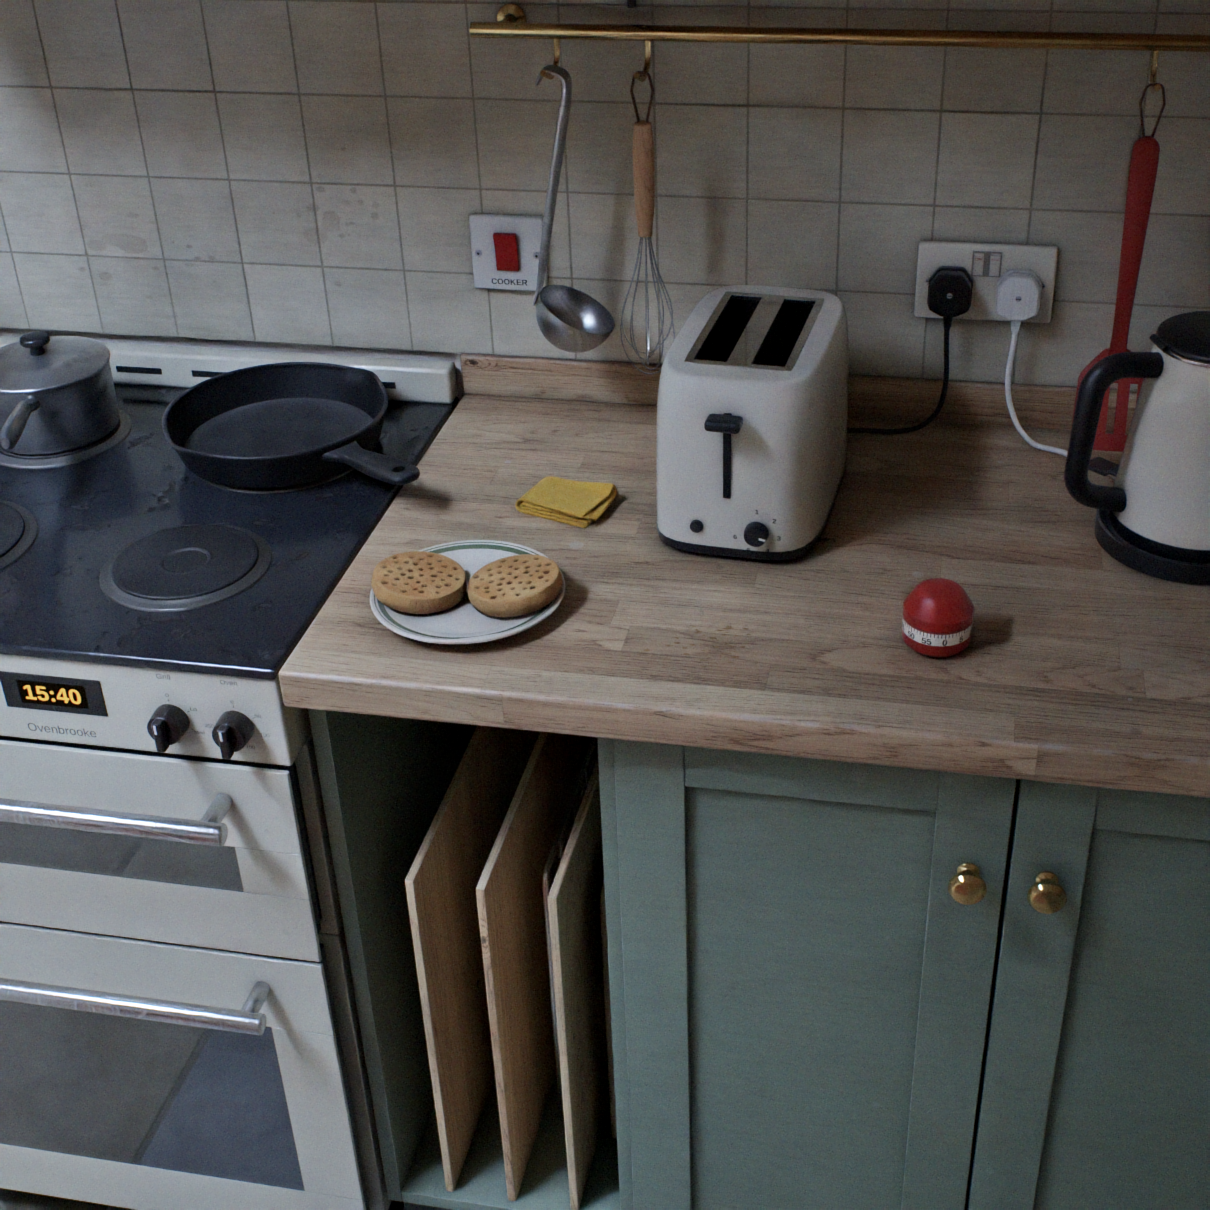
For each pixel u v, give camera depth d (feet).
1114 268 5.738
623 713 4.707
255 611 5.206
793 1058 5.486
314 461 5.798
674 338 5.881
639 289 6.133
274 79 5.985
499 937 5.713
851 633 4.970
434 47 5.805
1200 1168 5.379
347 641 5.014
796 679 4.774
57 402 6.021
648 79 5.430
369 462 5.672
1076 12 5.324
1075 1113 5.361
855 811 4.885
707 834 5.047
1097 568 5.245
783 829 4.976
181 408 6.163
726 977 5.351
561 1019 5.716
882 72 5.545
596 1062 6.365
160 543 5.540
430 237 6.191
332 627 5.083
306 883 5.362
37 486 5.973
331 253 6.308
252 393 6.394
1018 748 4.500
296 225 6.275
